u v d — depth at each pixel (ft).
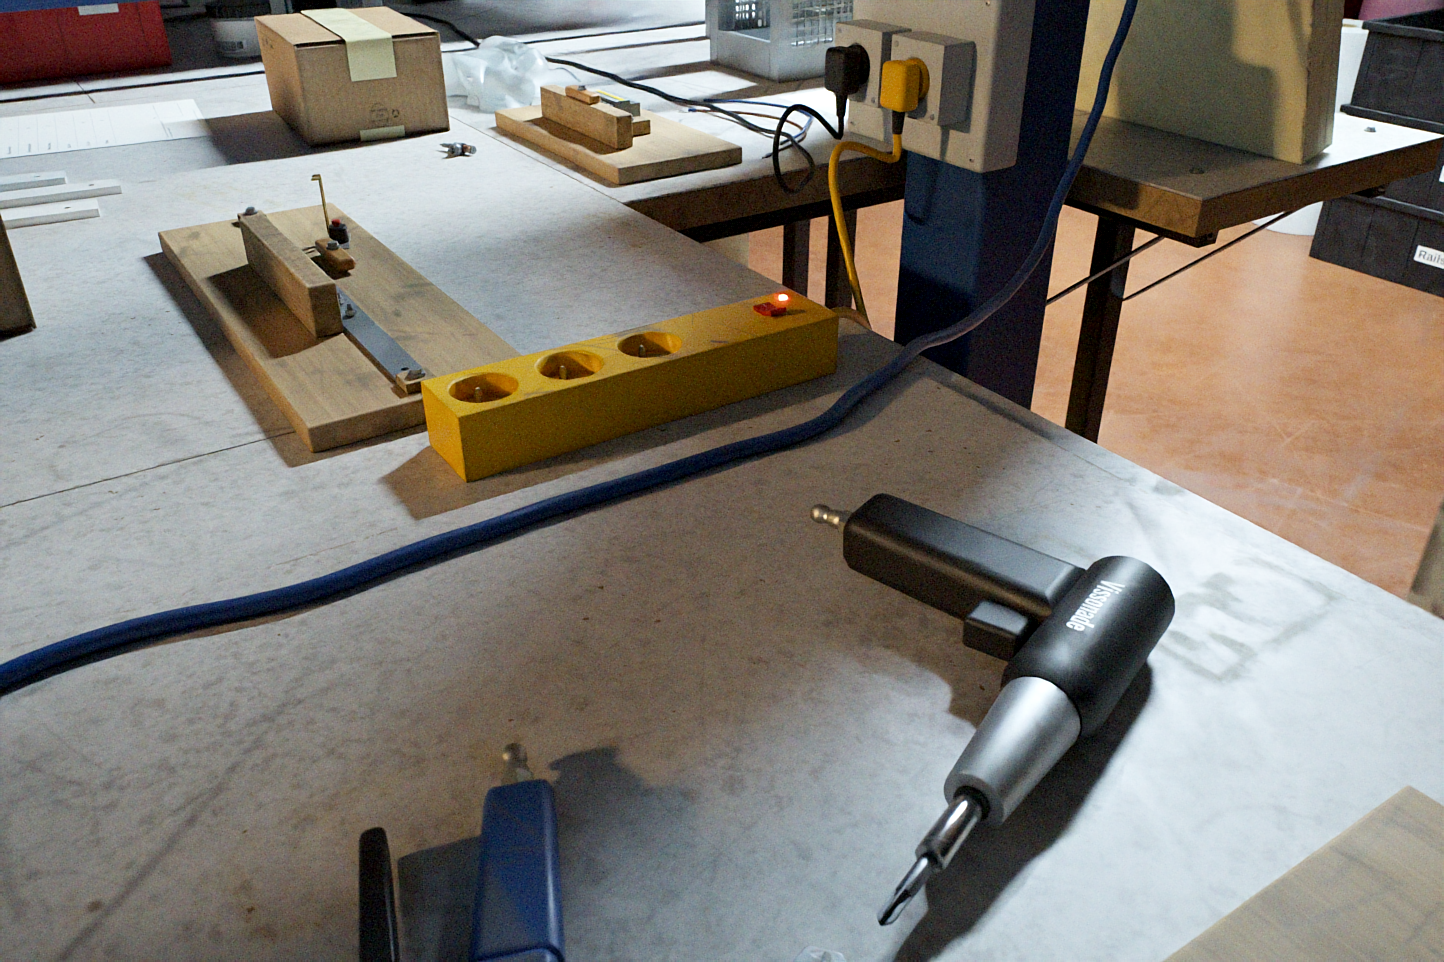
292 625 1.761
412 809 1.439
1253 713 1.584
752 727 1.563
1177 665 1.672
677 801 1.448
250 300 2.801
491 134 4.422
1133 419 8.451
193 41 6.160
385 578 1.866
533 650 1.707
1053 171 3.933
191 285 2.982
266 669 1.672
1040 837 1.396
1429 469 7.808
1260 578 1.857
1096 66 4.520
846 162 4.106
